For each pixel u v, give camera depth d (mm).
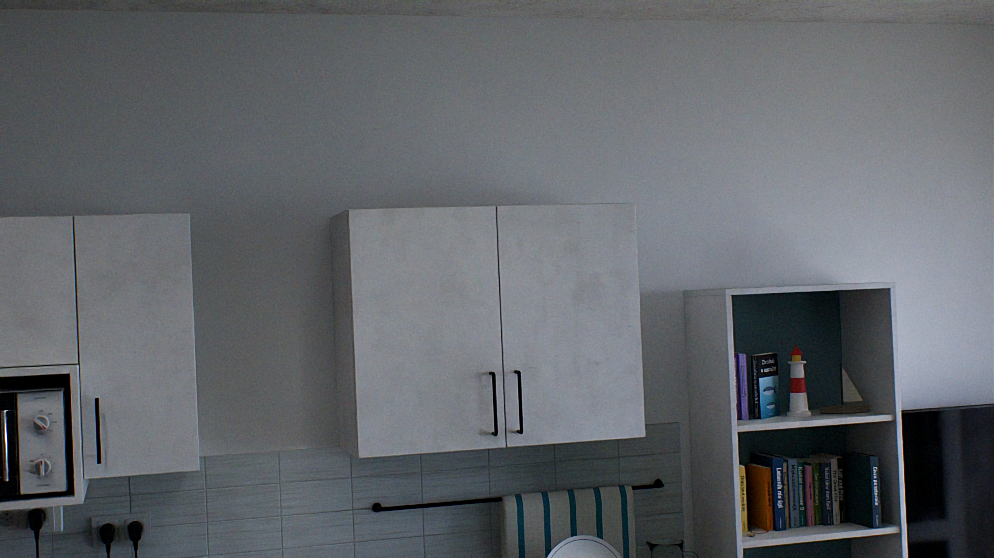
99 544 3512
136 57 3583
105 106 3559
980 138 4283
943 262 4236
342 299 3541
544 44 3895
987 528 4120
